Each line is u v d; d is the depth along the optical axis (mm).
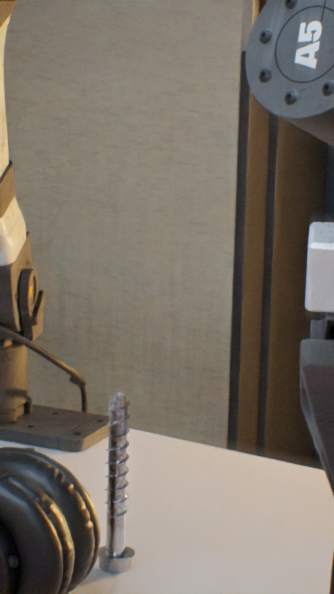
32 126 1961
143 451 1191
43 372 2014
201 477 1135
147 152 1873
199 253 1855
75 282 1963
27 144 1970
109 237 1923
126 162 1892
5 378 1216
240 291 1832
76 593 921
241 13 1773
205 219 1843
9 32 1958
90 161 1921
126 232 1908
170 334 1896
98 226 1930
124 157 1892
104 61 1886
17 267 1181
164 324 1899
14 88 1968
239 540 1013
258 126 1808
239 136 1800
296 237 1923
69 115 1927
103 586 932
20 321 1195
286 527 1038
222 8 1785
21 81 1960
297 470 1156
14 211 1183
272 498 1094
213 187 1830
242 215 1814
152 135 1865
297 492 1108
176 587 934
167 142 1855
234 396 1860
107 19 1874
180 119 1840
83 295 1959
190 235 1858
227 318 1848
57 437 1185
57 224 1964
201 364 1878
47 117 1946
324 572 963
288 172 1884
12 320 1183
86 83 1906
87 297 1956
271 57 583
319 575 958
